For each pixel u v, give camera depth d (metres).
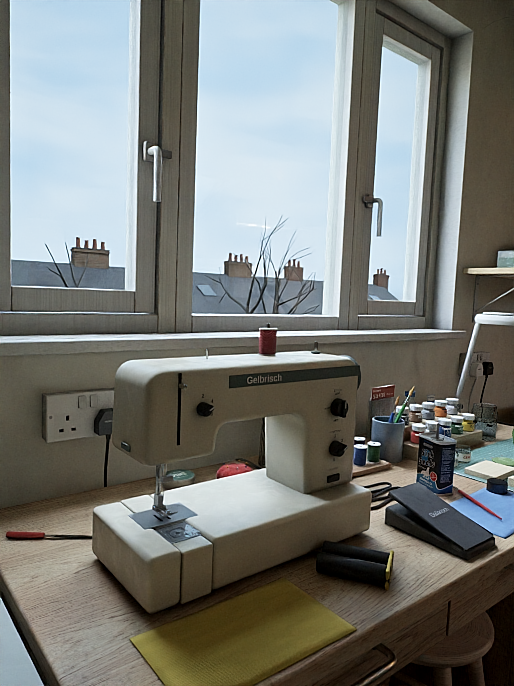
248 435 1.273
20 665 0.518
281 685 0.513
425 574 0.722
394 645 0.712
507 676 1.222
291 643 0.565
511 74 1.883
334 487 0.833
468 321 1.860
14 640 0.554
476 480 1.111
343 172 1.521
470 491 1.047
